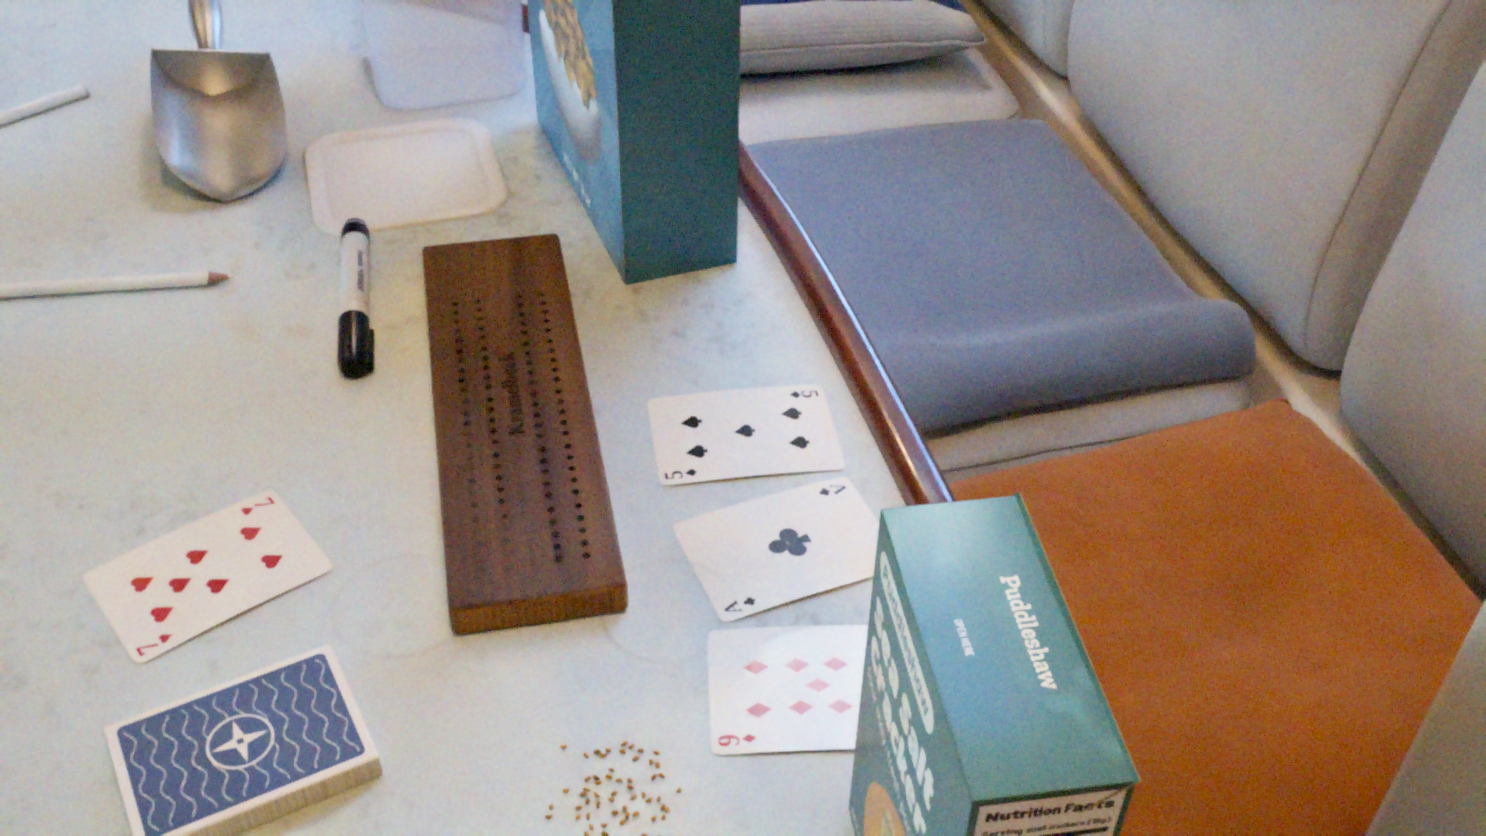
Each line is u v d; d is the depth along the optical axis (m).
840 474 0.700
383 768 0.570
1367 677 0.832
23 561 0.647
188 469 0.694
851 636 0.623
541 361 0.733
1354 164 1.073
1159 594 0.877
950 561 0.440
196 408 0.726
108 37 1.017
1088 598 0.862
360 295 0.775
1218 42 1.221
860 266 1.263
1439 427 1.008
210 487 0.685
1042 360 1.148
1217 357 1.184
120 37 1.017
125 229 0.842
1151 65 1.308
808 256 0.815
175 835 0.532
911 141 1.420
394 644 0.616
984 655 0.413
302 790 0.549
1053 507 0.914
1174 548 0.905
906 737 0.442
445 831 0.549
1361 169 1.070
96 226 0.844
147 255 0.823
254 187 0.867
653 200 0.782
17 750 0.573
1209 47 1.232
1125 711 0.812
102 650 0.611
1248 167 1.193
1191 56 1.255
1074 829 0.392
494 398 0.711
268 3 1.061
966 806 0.382
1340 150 1.084
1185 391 1.194
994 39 1.670
